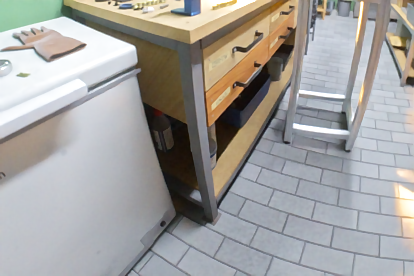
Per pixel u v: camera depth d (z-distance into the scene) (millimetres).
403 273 376
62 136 310
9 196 189
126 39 652
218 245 558
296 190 821
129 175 458
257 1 761
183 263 473
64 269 224
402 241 496
